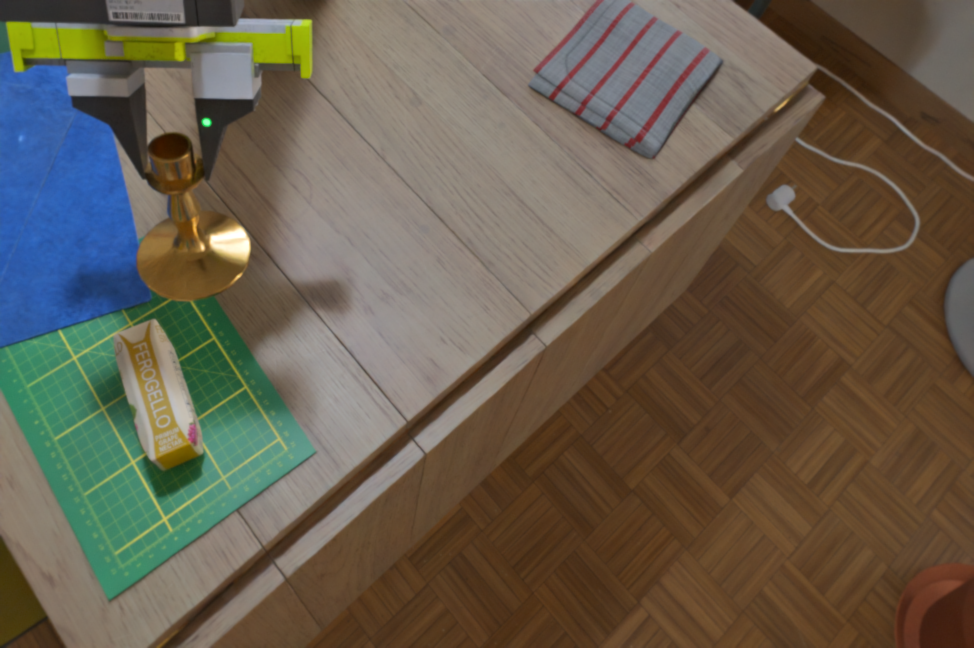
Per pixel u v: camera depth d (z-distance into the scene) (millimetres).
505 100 798
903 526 1369
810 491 1388
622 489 1373
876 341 1524
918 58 1705
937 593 1317
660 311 1197
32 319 663
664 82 802
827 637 1284
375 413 648
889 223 1646
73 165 735
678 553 1330
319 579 717
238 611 599
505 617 1273
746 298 1551
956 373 1503
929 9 1630
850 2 1754
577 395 1445
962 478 1413
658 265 843
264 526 604
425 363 669
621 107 792
